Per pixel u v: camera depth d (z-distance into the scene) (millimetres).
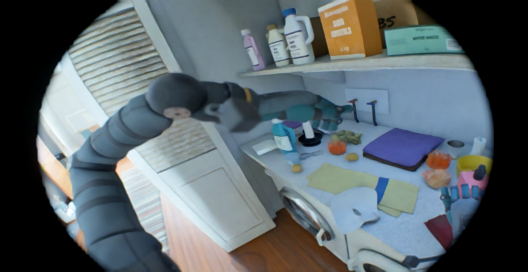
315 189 739
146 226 1963
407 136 817
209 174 1116
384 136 863
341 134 1036
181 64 926
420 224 482
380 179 677
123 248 170
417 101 805
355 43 481
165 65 815
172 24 875
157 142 928
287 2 1025
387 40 387
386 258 614
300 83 1365
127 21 681
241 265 1317
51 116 3686
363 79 971
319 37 801
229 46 1049
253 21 1056
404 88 820
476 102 592
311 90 1361
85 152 257
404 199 575
